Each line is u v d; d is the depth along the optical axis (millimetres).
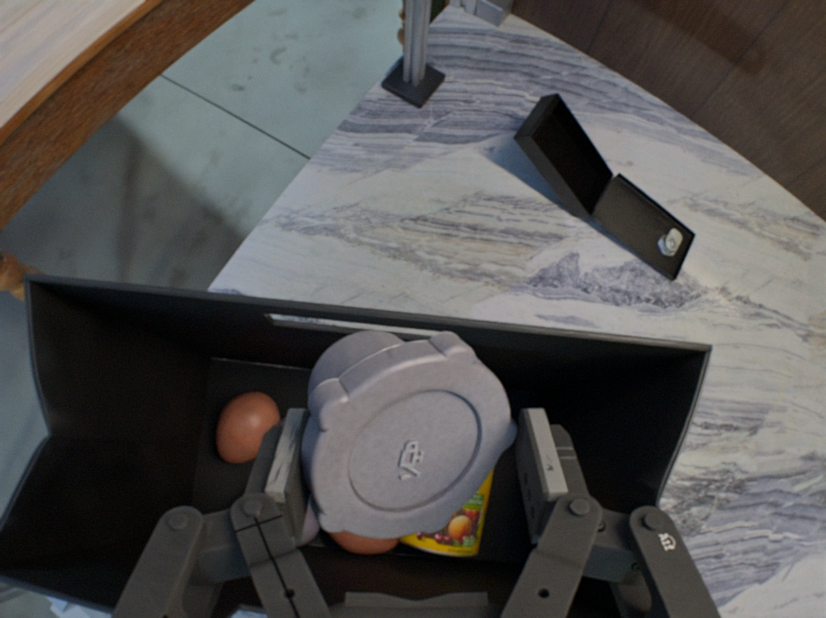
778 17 458
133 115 1419
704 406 578
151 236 1330
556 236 619
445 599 109
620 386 375
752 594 525
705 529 543
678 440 270
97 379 323
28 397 1209
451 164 636
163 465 411
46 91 579
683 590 105
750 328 604
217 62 1472
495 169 637
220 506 523
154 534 119
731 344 598
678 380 300
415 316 280
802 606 521
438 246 609
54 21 596
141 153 1388
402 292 594
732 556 536
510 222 621
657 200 639
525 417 162
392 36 1517
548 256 613
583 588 377
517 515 536
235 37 1498
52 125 657
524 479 158
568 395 470
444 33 687
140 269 1306
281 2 1540
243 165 1389
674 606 102
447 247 609
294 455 147
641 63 644
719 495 553
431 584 406
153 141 1399
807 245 639
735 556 536
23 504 252
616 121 665
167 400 417
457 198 625
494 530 531
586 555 116
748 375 590
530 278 605
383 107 652
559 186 588
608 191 614
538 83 673
